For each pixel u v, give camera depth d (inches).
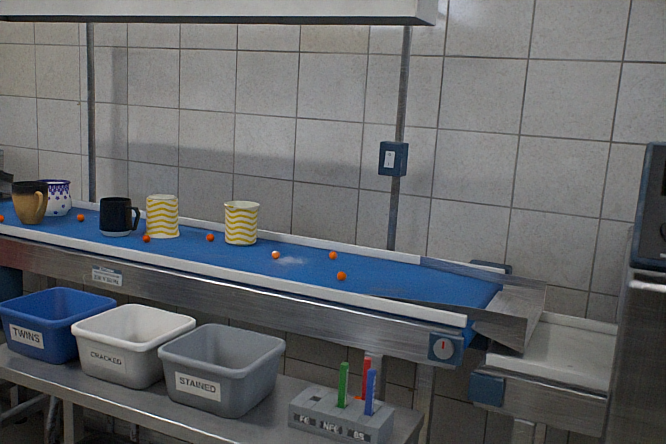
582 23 55.37
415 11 45.75
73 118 82.24
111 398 40.94
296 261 57.56
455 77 60.71
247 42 69.71
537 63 57.42
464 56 60.11
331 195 68.20
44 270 58.51
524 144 58.97
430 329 43.27
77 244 56.98
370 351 45.53
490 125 60.01
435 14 49.90
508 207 60.51
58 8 60.09
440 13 60.39
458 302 48.46
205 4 53.30
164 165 77.20
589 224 57.62
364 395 40.21
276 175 70.70
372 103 64.65
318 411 37.68
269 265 55.66
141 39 75.72
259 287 49.73
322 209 68.91
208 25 71.49
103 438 52.62
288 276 52.64
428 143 62.82
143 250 58.15
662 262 34.22
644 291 34.75
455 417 66.03
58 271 57.75
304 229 70.24
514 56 58.16
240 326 75.97
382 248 66.62
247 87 70.57
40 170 86.22
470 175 61.53
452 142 61.79
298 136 68.80
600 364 45.25
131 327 48.33
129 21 63.16
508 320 43.45
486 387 42.95
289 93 68.47
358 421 36.76
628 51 54.20
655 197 34.89
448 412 66.27
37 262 58.75
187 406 40.50
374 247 66.99
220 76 71.83
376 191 65.99
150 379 42.56
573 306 59.31
